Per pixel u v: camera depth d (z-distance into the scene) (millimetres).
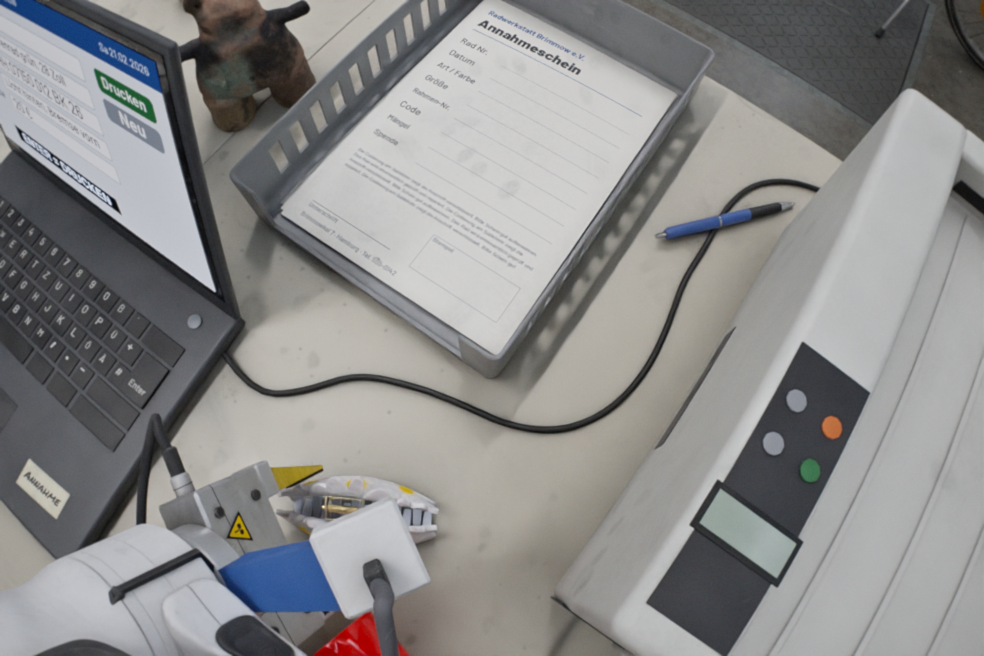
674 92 543
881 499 266
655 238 496
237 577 259
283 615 303
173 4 591
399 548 228
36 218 482
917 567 254
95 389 430
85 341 443
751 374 283
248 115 524
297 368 457
